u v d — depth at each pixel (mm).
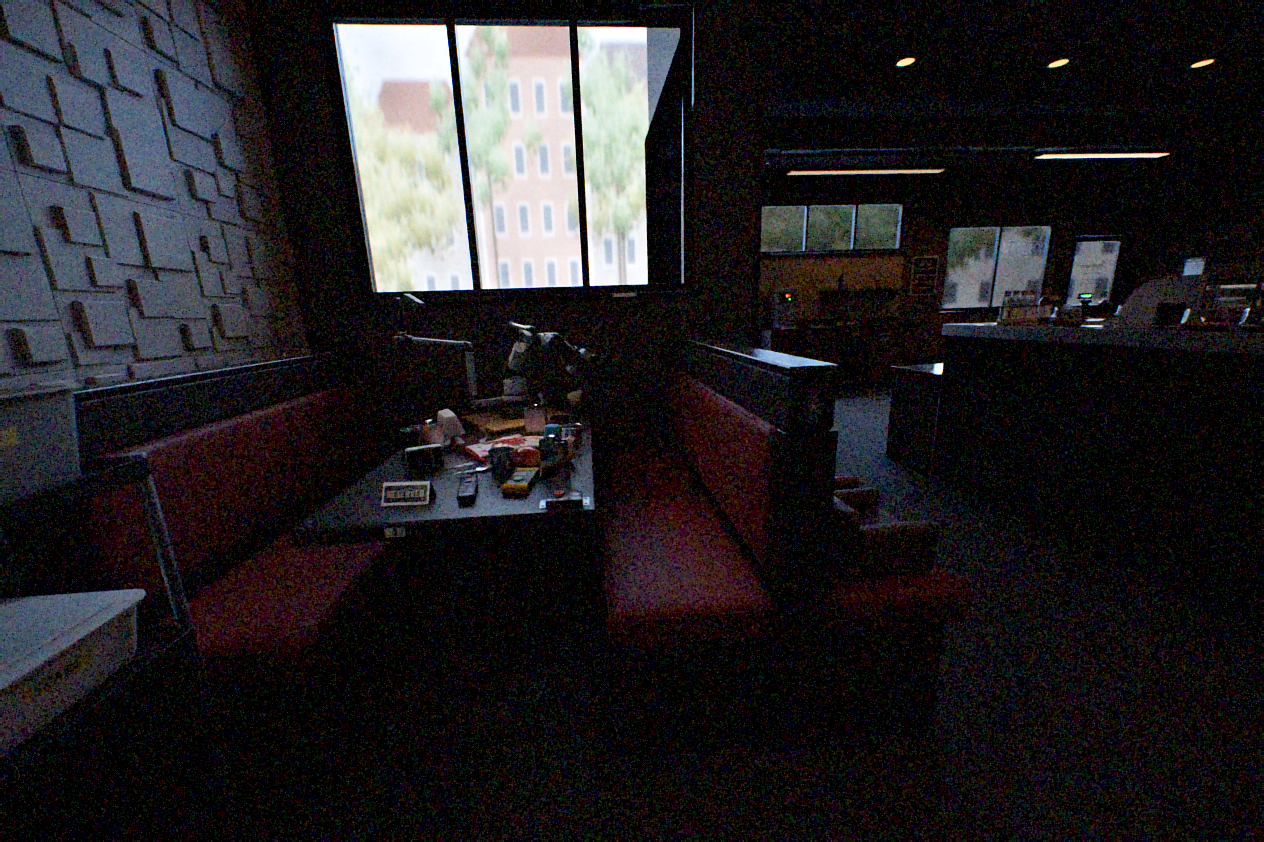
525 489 1231
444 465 1506
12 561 1128
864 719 1327
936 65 3655
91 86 1379
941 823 1105
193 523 1305
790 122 4270
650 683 1242
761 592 1258
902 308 7131
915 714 1338
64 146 1291
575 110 2292
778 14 2949
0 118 1157
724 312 2523
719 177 2370
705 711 1277
